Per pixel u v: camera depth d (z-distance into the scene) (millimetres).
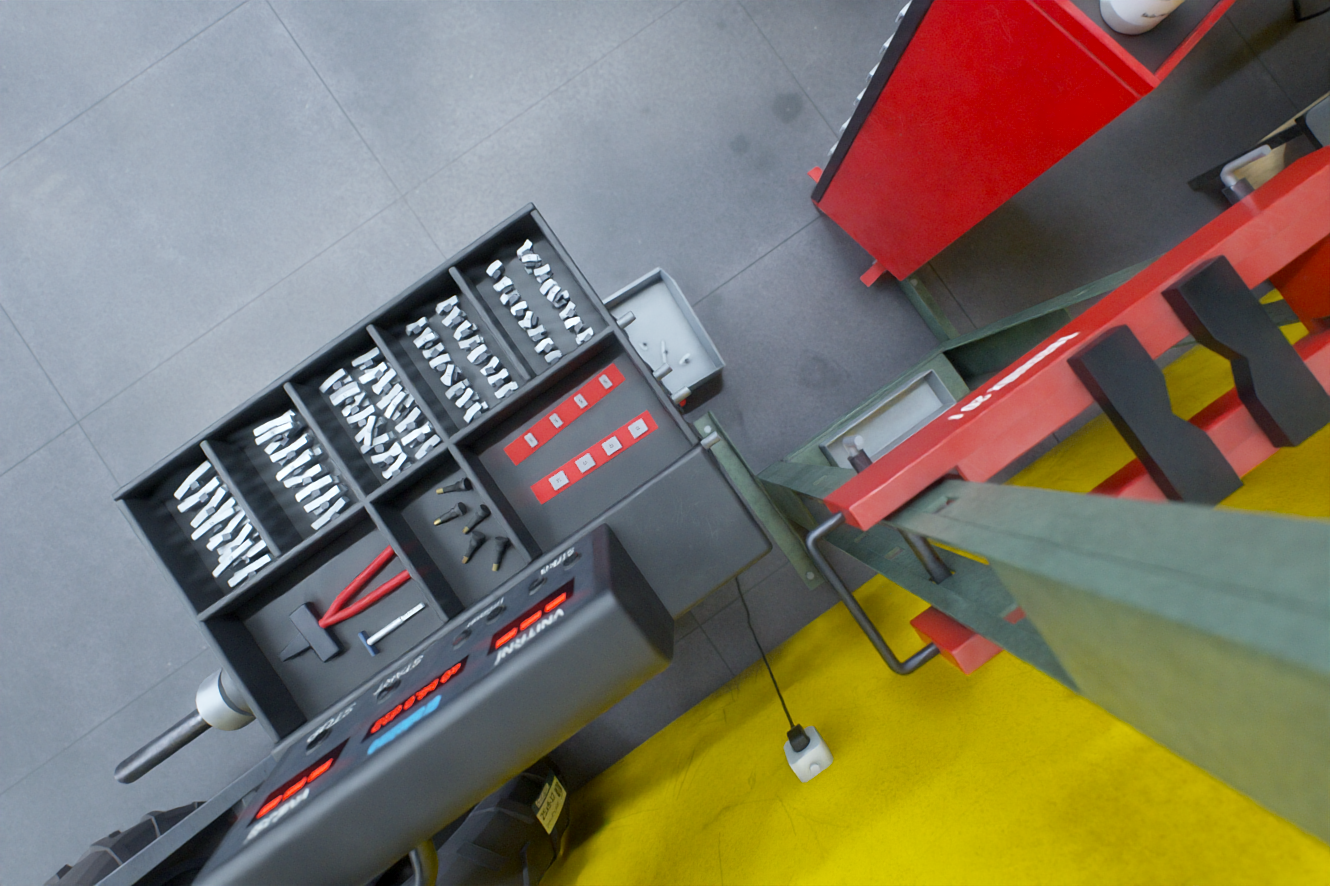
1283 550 242
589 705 532
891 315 1615
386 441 766
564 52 1649
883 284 1619
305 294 1627
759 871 881
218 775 1580
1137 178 1625
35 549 1606
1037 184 1626
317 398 764
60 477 1613
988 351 1419
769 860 888
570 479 774
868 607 1444
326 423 745
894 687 1080
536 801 1191
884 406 1442
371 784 512
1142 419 548
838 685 1209
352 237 1633
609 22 1651
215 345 1624
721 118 1639
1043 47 748
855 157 1215
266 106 1648
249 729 1584
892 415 1441
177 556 743
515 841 1124
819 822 893
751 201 1630
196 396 1619
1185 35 711
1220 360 1429
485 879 1057
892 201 1241
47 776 1583
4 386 1623
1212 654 238
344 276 1629
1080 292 1005
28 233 1639
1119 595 279
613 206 1631
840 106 1638
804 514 1146
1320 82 1632
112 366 1623
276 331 1624
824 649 1393
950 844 718
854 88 1640
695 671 1583
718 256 1624
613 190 1633
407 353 783
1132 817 611
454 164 1639
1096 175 1626
